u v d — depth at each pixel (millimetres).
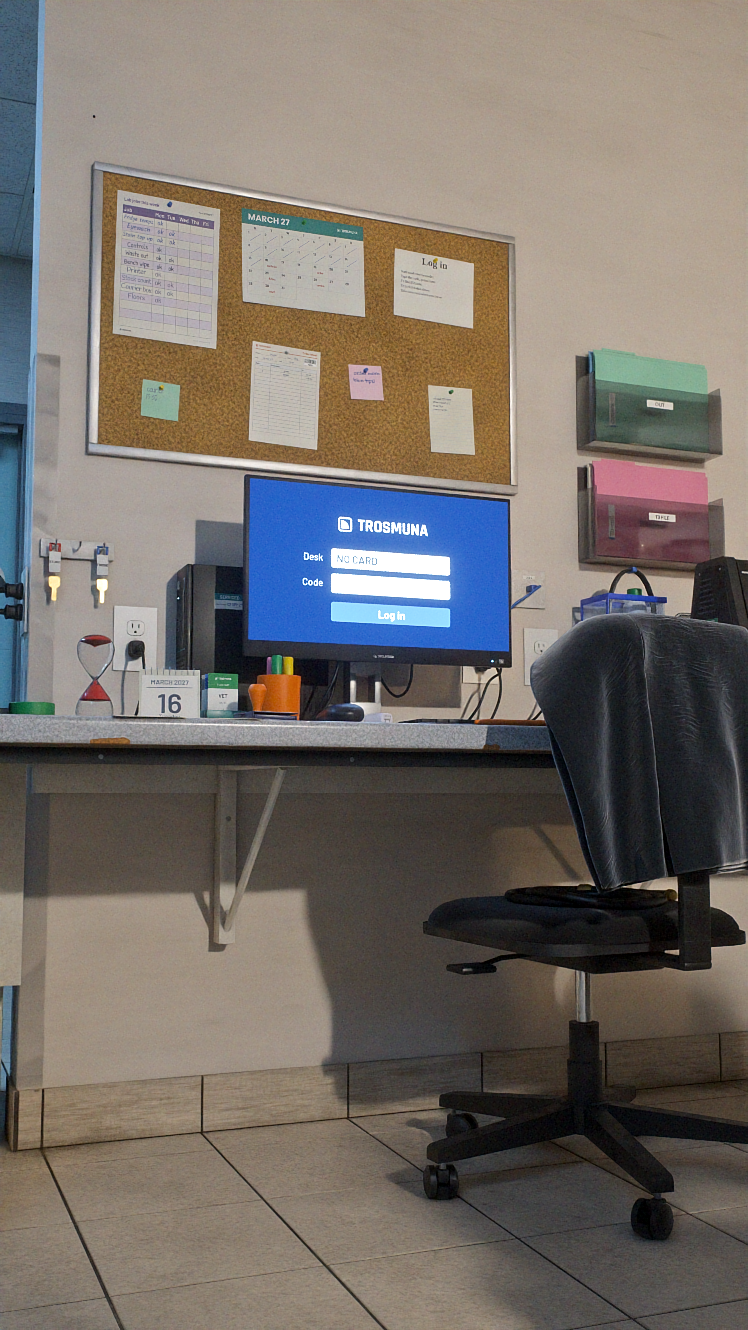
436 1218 1920
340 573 2376
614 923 1975
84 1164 2196
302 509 2359
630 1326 1535
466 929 2097
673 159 3013
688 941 1915
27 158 4108
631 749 1874
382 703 2619
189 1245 1805
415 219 2727
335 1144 2321
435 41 2803
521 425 2798
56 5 2497
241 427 2547
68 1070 2328
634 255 2948
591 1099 2127
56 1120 2304
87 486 2435
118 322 2470
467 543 2479
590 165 2925
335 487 2387
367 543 2401
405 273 2711
